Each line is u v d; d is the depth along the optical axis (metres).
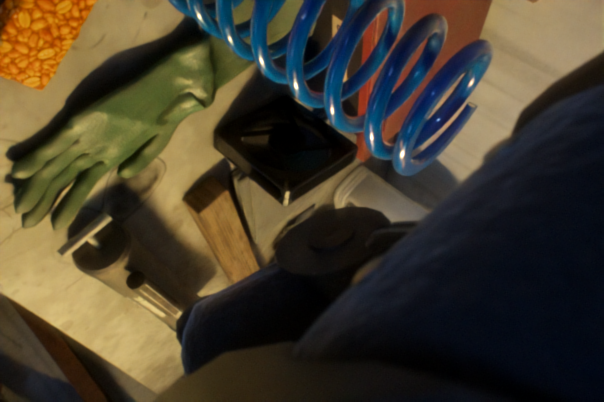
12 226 0.451
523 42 0.687
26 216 0.427
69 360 0.959
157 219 0.596
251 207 0.713
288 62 0.302
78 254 0.500
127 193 0.528
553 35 0.653
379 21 0.445
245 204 0.694
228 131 0.568
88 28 0.387
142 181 0.534
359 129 0.330
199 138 0.558
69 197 0.447
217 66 0.485
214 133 0.565
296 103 0.621
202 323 0.059
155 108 0.458
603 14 0.598
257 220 0.738
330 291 0.060
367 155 0.625
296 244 0.066
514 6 0.665
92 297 0.601
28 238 0.473
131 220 0.562
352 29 0.276
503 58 0.725
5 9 0.333
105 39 0.402
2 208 0.432
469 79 0.309
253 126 0.607
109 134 0.441
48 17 0.346
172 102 0.480
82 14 0.361
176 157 0.550
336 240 0.063
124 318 0.684
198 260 0.733
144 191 0.546
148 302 0.593
